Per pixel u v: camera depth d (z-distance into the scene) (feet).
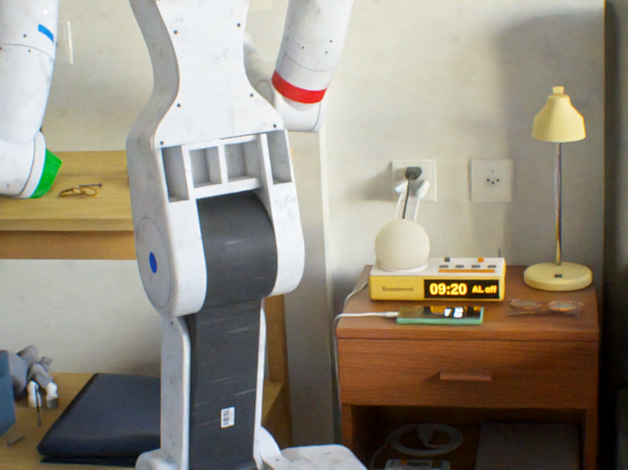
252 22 8.300
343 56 8.472
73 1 8.471
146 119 5.707
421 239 7.812
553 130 7.275
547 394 7.352
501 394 7.401
